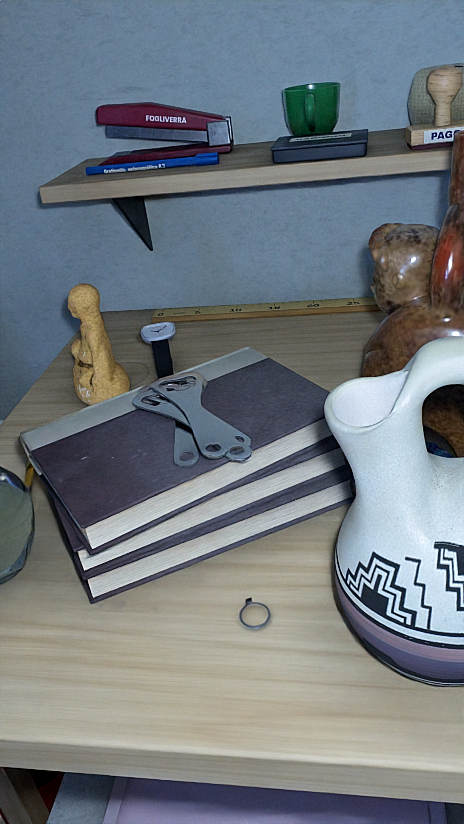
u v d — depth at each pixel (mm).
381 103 718
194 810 689
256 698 357
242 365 541
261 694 358
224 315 824
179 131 707
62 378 728
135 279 869
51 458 451
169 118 698
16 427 645
